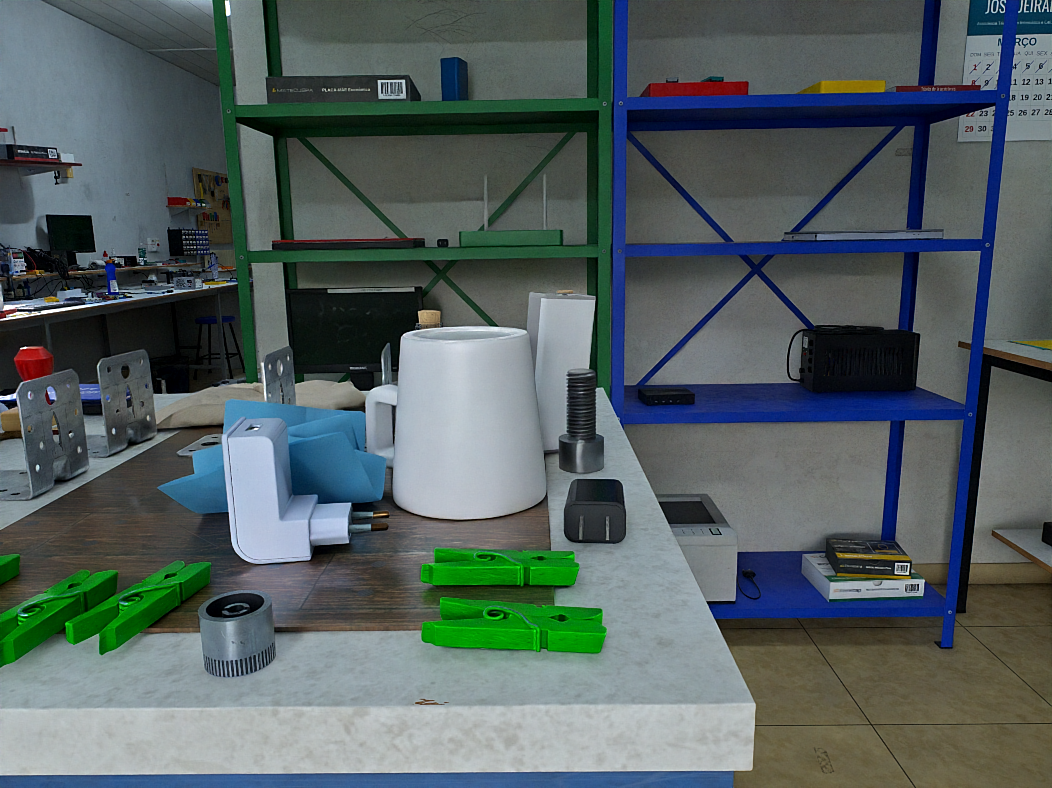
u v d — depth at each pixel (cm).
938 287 229.5
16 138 518.6
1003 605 233.2
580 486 41.1
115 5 563.5
